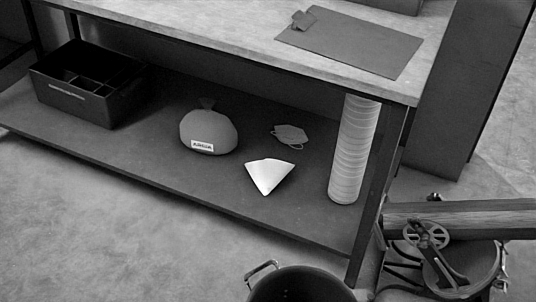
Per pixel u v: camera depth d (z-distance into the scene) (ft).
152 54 8.185
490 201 5.043
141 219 6.563
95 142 6.695
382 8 4.907
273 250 6.324
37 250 6.133
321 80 4.322
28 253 6.094
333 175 5.934
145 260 6.120
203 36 4.404
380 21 4.756
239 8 4.788
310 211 6.040
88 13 4.927
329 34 4.515
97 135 6.794
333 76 4.119
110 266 6.032
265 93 7.744
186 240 6.364
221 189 6.218
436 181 7.332
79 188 6.885
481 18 5.749
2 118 6.940
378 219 5.438
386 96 4.034
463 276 5.293
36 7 8.589
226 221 6.614
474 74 6.203
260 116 7.255
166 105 7.323
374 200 4.937
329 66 4.168
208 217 6.646
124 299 5.730
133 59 7.167
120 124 6.977
